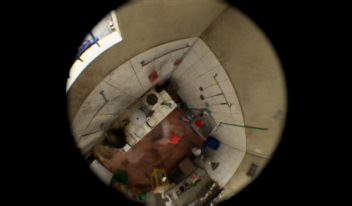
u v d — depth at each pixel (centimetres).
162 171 152.1
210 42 50.5
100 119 47.0
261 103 41.6
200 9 16.4
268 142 38.5
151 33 22.9
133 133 105.3
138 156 147.6
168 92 156.5
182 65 108.0
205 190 78.3
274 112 27.8
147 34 22.1
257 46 20.1
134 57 31.2
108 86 31.0
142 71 53.2
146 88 109.3
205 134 155.8
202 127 169.6
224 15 20.3
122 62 26.9
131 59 30.7
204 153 194.1
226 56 49.4
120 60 24.5
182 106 200.6
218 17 25.0
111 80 29.9
